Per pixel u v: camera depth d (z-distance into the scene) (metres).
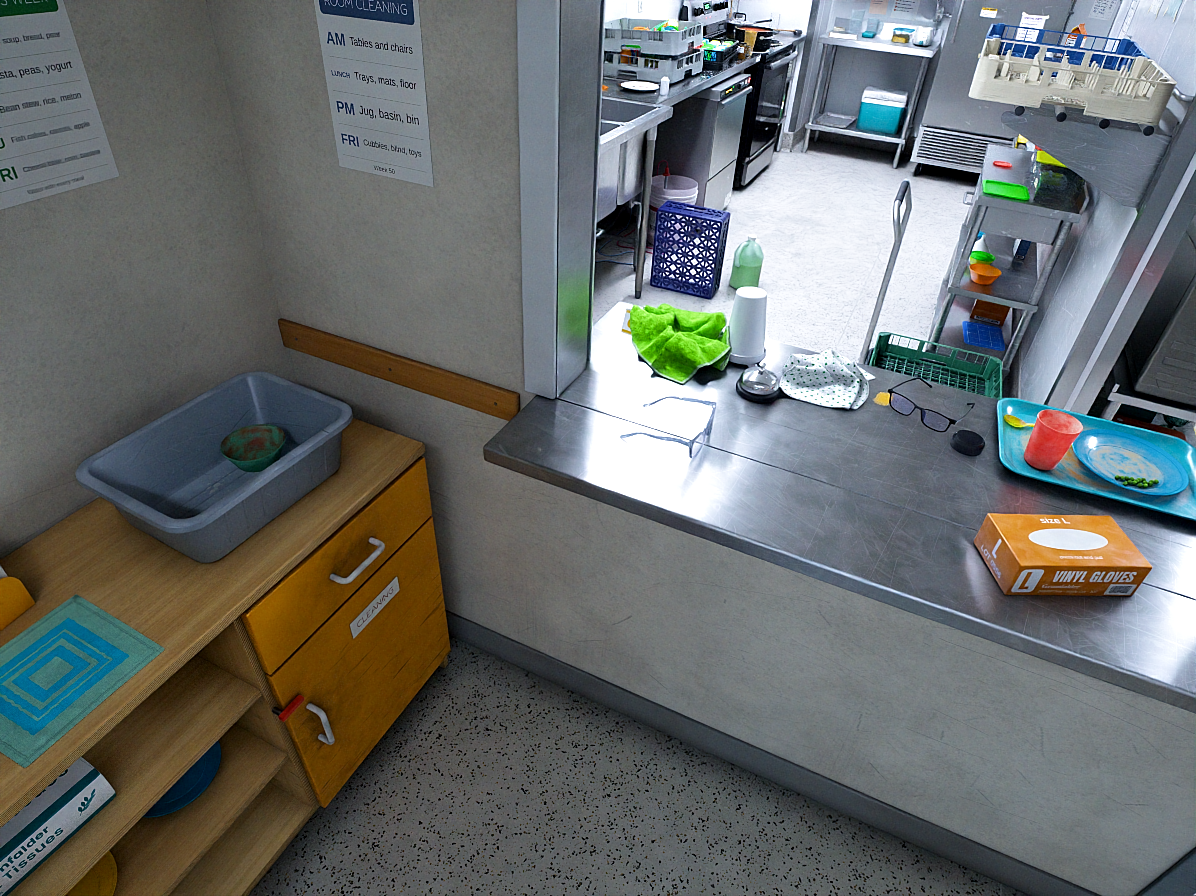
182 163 1.297
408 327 1.460
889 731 1.483
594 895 1.528
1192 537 1.147
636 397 1.396
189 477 1.373
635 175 3.347
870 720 1.490
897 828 1.632
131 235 1.253
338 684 1.474
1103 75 1.900
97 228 1.196
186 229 1.345
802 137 6.529
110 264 1.235
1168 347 2.188
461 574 1.866
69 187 1.135
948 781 1.486
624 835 1.631
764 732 1.668
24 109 1.045
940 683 1.351
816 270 4.217
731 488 1.194
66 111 1.097
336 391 1.680
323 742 1.487
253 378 1.444
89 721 0.977
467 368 1.449
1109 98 1.921
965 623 1.006
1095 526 1.065
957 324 3.371
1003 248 3.357
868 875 1.582
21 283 1.115
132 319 1.302
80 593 1.151
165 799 1.336
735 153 4.724
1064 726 1.276
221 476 1.389
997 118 5.306
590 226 1.284
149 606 1.138
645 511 1.164
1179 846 1.308
